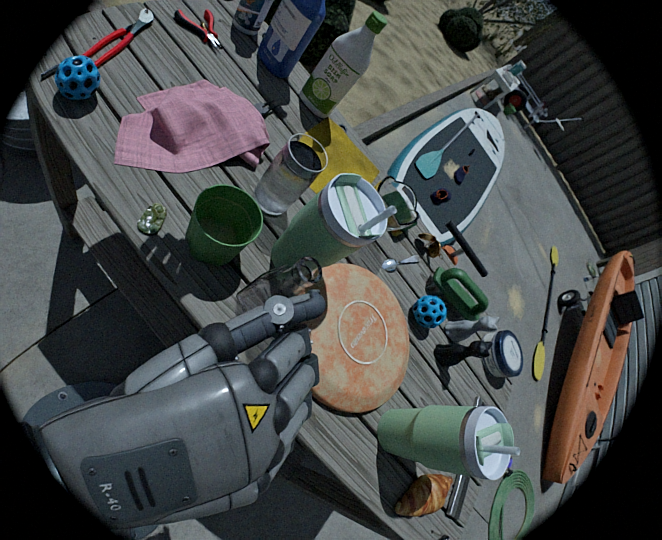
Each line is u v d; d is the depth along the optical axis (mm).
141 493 99
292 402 146
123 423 103
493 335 700
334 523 1126
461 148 2649
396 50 3074
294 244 399
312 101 637
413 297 631
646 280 3248
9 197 894
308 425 420
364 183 380
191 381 121
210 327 144
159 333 841
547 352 2631
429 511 443
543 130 5270
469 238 2466
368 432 467
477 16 4098
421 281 664
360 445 452
